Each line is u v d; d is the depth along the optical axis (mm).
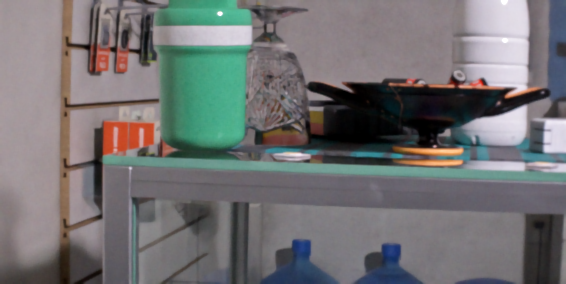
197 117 882
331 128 1041
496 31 1030
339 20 3427
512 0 1034
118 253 837
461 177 787
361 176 801
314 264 3481
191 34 869
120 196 835
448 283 3407
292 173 810
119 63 1870
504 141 1040
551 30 3309
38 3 1549
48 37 1596
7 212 1462
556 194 775
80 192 1714
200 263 2567
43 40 1576
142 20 2019
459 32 1053
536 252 3352
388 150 954
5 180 1453
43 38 1576
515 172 780
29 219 1543
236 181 818
